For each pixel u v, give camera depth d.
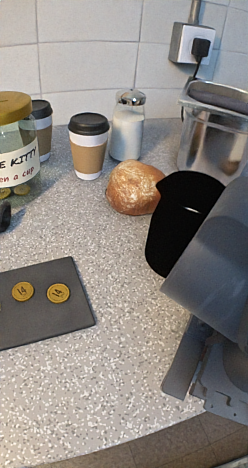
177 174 0.309
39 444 0.208
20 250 0.361
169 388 0.194
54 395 0.241
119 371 0.262
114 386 0.251
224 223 0.098
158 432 0.933
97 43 0.515
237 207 0.099
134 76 0.594
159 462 0.851
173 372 0.200
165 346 0.284
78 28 0.481
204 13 0.514
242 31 0.563
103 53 0.534
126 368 0.265
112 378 0.257
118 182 0.399
